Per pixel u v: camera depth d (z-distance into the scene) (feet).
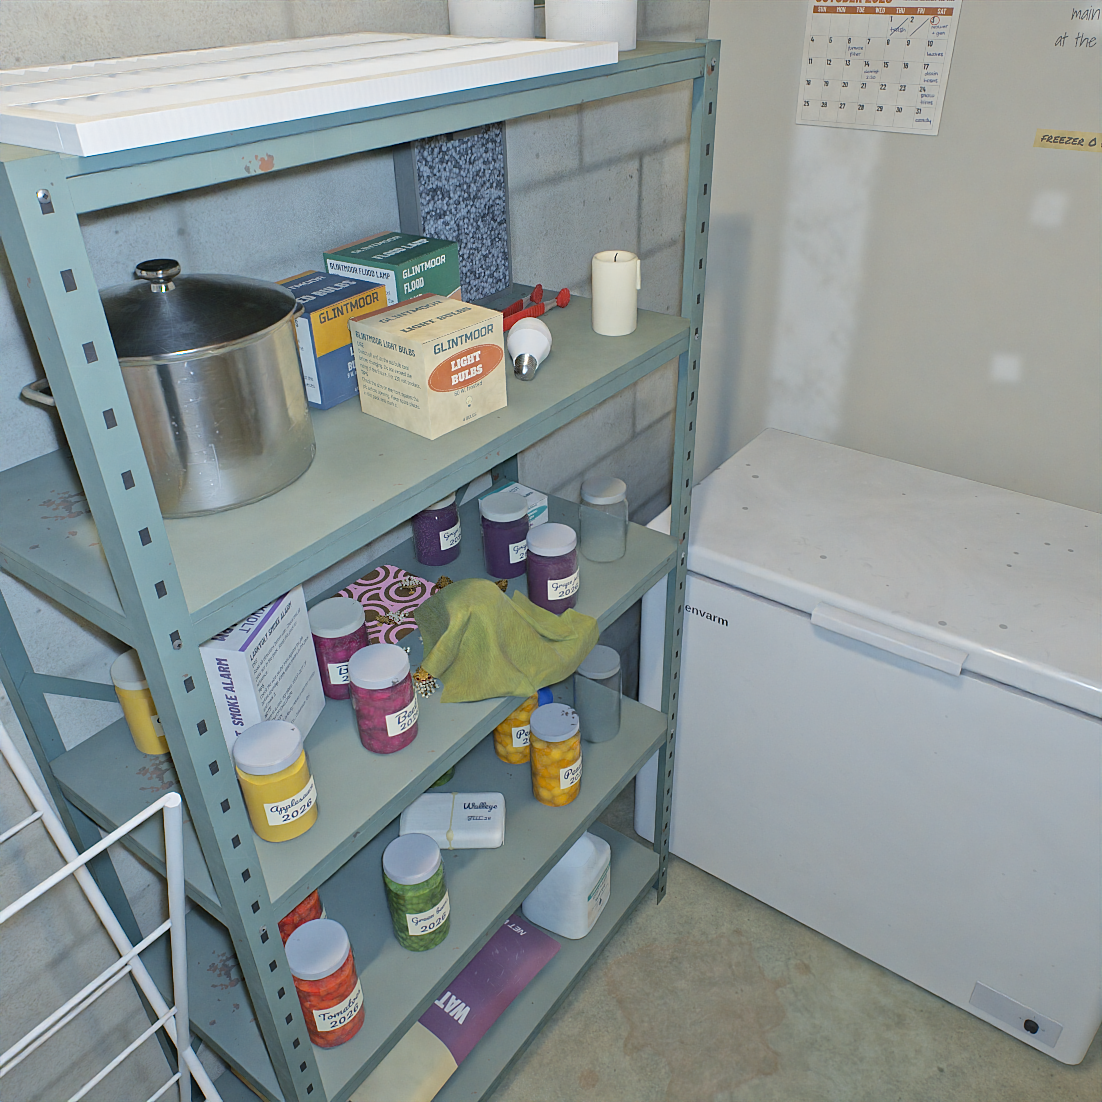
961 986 5.860
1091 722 4.565
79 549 2.918
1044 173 5.477
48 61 3.113
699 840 6.743
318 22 3.881
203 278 3.150
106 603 2.673
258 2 3.643
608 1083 5.738
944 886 5.579
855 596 5.103
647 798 6.882
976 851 5.324
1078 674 4.532
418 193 4.230
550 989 5.836
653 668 6.226
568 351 4.258
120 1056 3.370
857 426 6.876
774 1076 5.754
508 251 4.856
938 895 5.638
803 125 6.156
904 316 6.321
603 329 4.410
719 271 6.976
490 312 3.571
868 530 5.668
